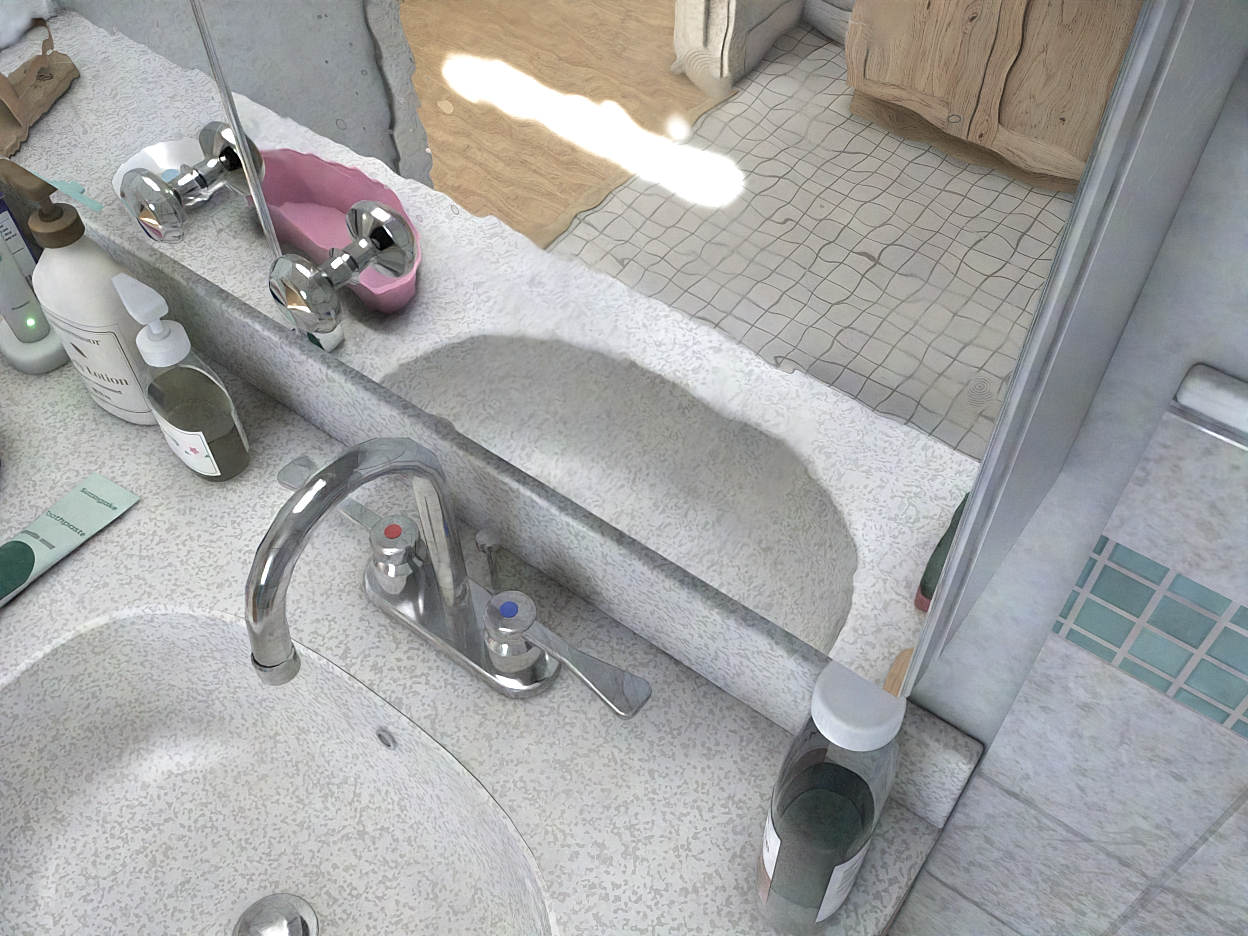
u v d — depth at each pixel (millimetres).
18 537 823
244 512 857
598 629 789
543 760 728
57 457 894
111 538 843
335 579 818
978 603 563
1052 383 317
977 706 619
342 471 591
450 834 800
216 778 856
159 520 853
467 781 725
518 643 724
